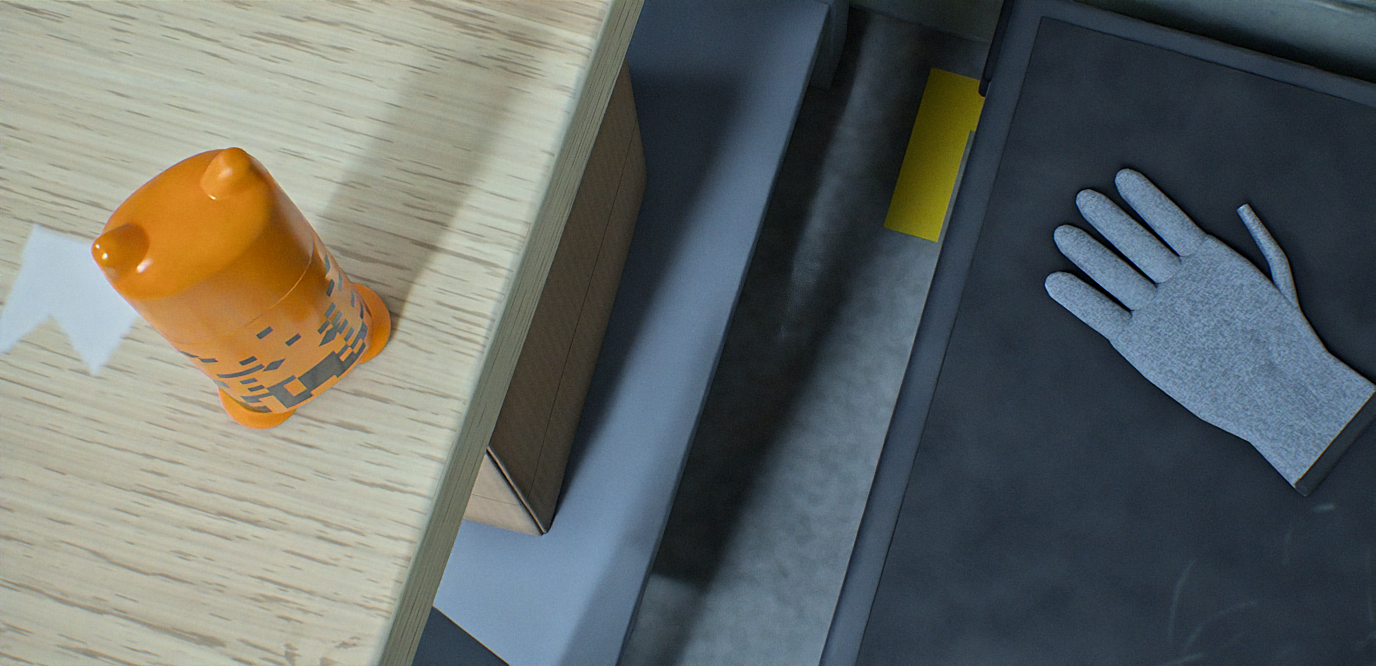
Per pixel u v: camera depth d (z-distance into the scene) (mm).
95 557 448
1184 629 1133
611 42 499
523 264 472
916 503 1157
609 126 1065
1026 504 1155
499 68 481
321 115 478
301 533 449
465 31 484
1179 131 1222
